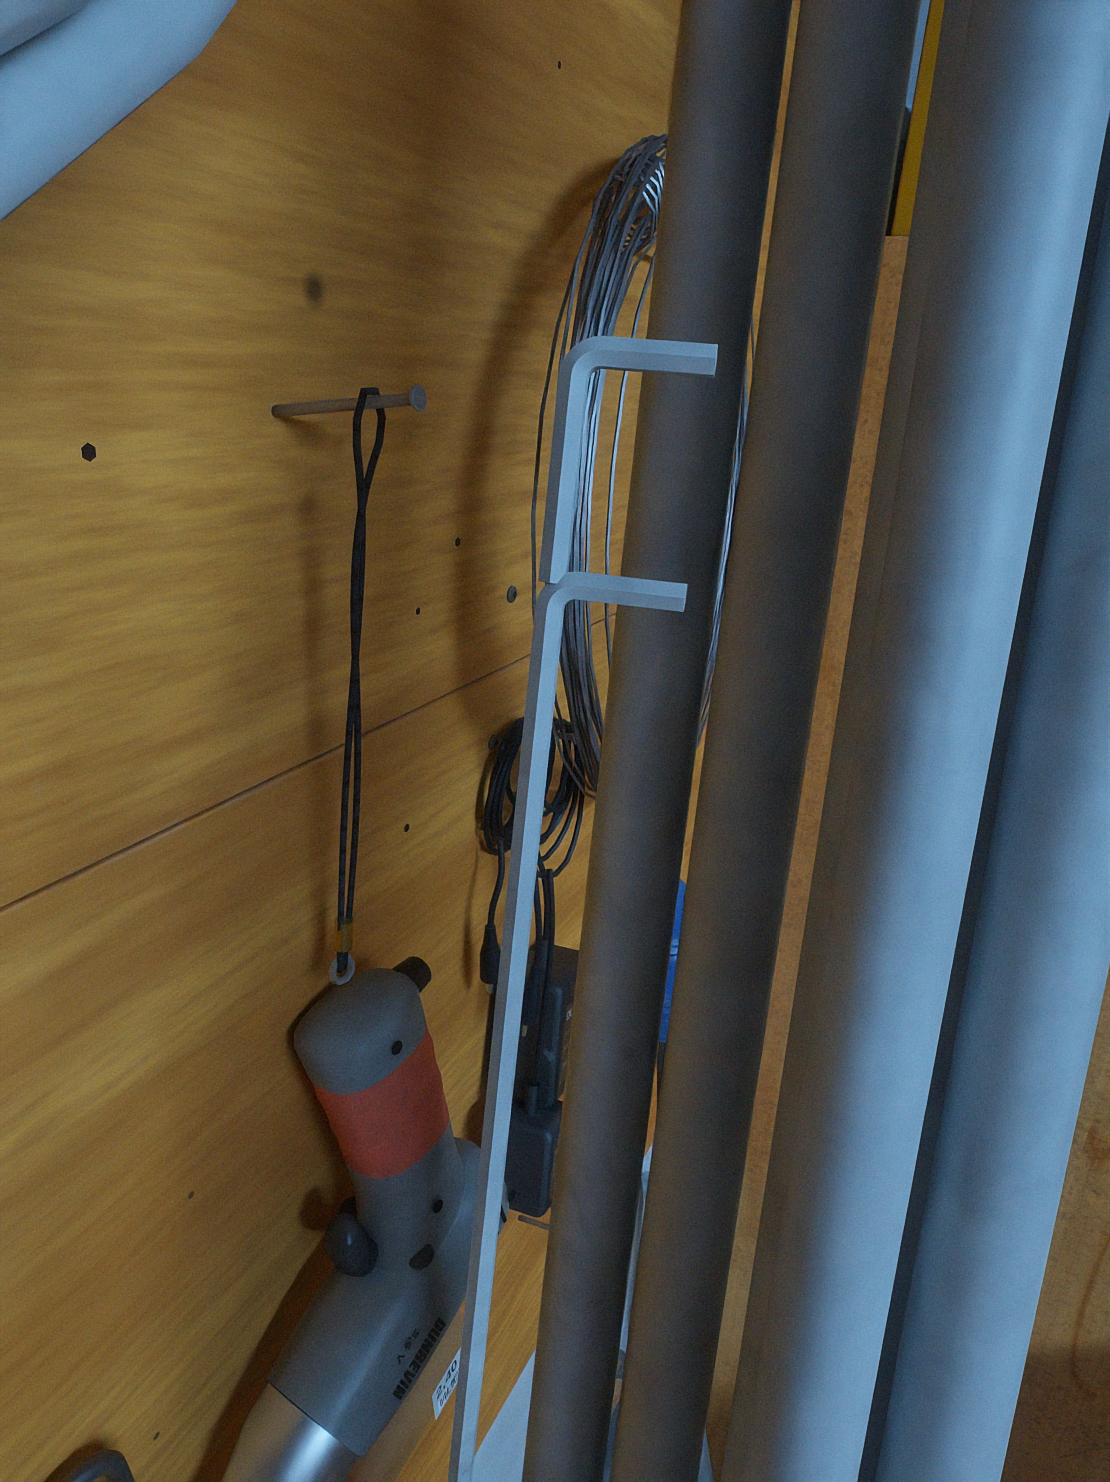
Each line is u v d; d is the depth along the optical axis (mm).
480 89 300
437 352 310
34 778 212
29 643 204
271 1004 306
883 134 182
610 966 233
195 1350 310
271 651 271
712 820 211
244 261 233
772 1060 816
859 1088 169
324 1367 319
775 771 205
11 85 93
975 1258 175
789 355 190
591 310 307
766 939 214
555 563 149
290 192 241
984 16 143
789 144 188
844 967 169
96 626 218
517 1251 571
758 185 202
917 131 580
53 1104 237
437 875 385
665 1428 237
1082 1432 791
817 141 183
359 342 276
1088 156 141
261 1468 306
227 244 227
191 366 226
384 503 302
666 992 637
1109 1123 703
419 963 334
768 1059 818
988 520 149
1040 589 161
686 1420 237
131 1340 281
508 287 338
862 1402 182
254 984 296
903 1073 167
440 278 303
